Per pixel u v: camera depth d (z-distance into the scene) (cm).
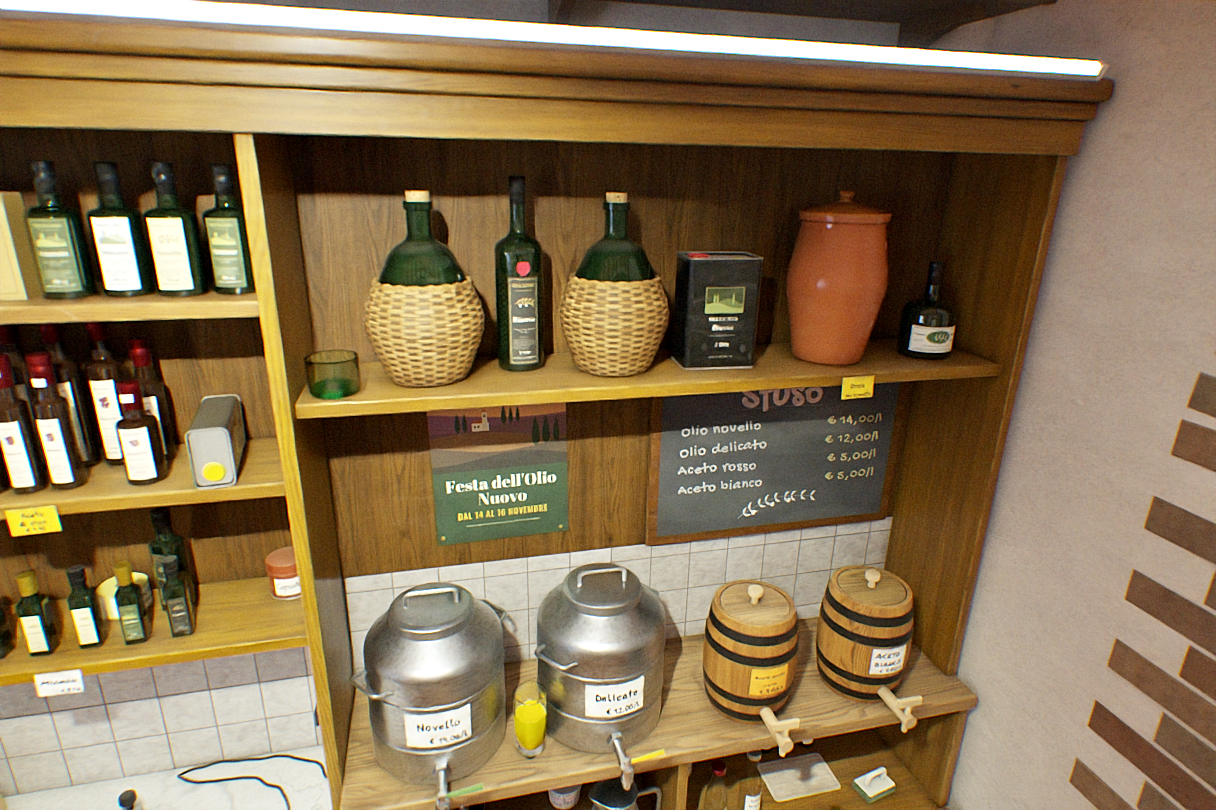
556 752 147.2
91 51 88.7
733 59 107.2
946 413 165.7
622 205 128.0
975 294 154.6
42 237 105.7
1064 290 138.9
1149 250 122.0
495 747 145.8
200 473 118.4
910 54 113.0
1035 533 149.4
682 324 139.7
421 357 121.0
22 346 126.0
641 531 170.5
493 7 127.8
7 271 107.7
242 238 113.9
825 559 187.5
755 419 166.2
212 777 158.7
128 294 111.9
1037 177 137.1
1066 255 138.0
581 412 156.6
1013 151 127.7
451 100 102.7
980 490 156.7
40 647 124.9
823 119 117.1
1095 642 137.0
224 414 123.1
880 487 182.0
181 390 134.9
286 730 164.5
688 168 144.8
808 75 110.7
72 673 123.4
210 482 119.4
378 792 137.0
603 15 132.6
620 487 165.2
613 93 106.4
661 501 167.2
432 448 150.5
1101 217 130.3
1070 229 136.8
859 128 119.2
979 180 151.4
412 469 151.3
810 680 169.4
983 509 156.5
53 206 106.7
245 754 163.9
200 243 114.0
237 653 130.1
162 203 110.0
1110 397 130.8
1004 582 158.6
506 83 102.3
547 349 150.0
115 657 125.6
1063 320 139.5
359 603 158.5
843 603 157.9
